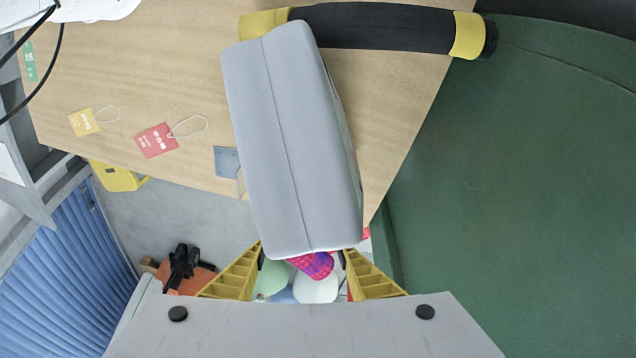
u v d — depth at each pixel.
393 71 0.287
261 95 0.130
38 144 0.864
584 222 0.156
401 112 0.320
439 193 0.442
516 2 0.394
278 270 1.766
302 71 0.122
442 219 0.414
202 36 0.266
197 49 0.276
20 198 0.647
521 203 0.248
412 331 0.057
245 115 0.130
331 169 0.124
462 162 0.389
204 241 1.858
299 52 0.121
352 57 0.280
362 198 0.233
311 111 0.123
